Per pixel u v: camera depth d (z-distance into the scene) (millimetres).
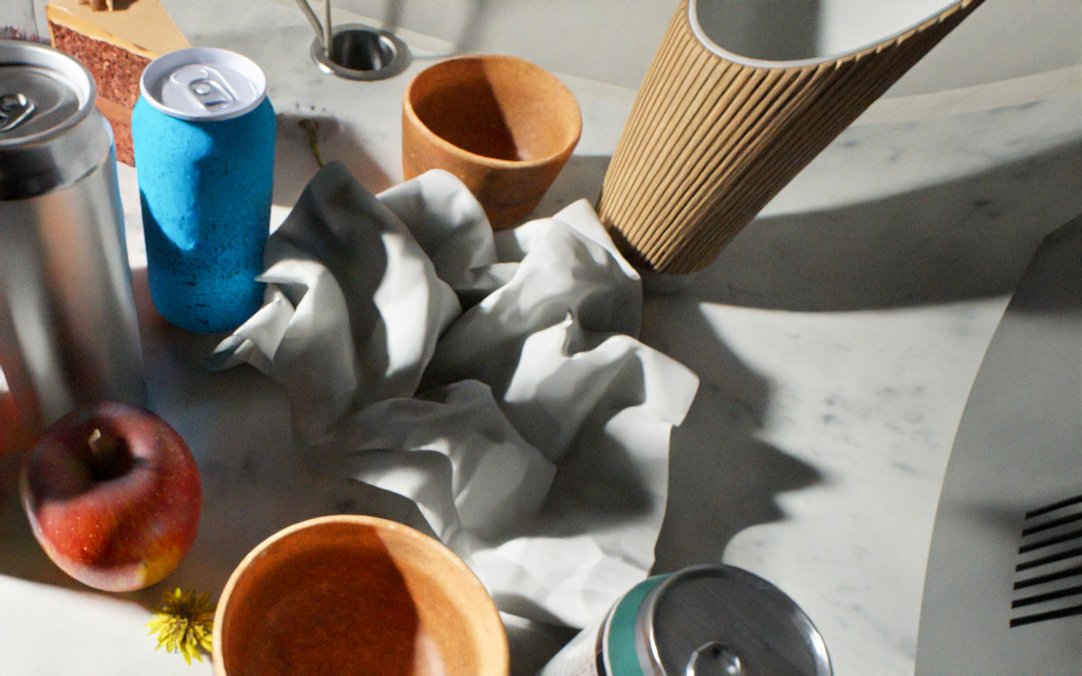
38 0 548
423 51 538
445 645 297
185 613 302
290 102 502
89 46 406
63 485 272
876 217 455
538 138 446
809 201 465
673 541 349
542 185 413
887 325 417
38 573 330
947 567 315
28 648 314
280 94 506
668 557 345
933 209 454
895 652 326
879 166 473
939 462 374
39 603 323
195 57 311
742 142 341
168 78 306
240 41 536
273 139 312
